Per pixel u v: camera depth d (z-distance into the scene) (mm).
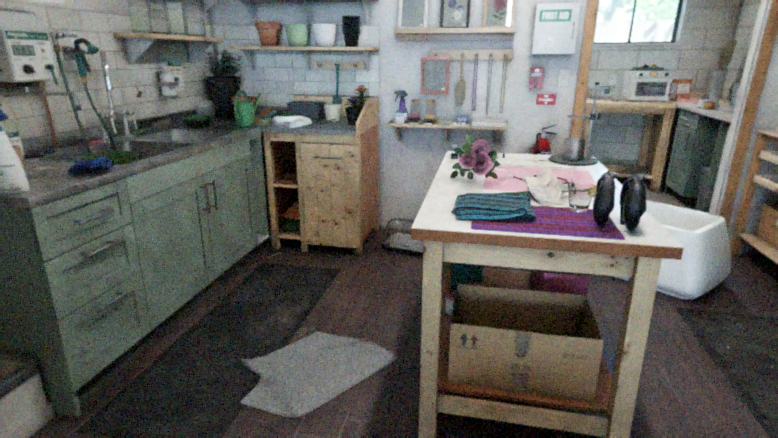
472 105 3558
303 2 3495
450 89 3606
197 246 2691
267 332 2537
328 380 2167
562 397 1704
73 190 1856
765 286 3093
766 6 3118
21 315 1857
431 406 1709
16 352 1921
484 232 1445
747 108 3270
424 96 3657
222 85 3646
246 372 2223
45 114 2459
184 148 2570
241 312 2731
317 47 3495
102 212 2016
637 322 1470
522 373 1706
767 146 3330
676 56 5282
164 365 2276
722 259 2961
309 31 3669
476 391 1728
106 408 2011
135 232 2199
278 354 2350
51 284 1799
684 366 2299
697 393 2122
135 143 2792
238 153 3048
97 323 2033
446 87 3555
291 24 3497
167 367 2262
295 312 2731
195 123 3269
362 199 3423
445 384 1763
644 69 5109
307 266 3330
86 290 1955
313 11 3626
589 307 1831
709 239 2856
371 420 1942
